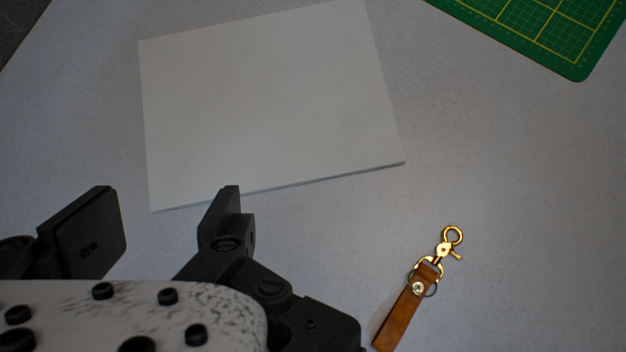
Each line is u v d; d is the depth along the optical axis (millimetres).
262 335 80
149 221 437
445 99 451
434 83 458
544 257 399
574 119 435
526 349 378
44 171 462
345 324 98
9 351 64
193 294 86
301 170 428
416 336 388
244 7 503
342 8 479
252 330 78
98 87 487
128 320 76
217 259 112
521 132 435
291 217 427
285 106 449
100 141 467
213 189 429
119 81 487
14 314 74
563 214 409
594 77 446
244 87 459
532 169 423
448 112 447
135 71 489
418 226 416
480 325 386
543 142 430
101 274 151
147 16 510
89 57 499
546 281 393
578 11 466
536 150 429
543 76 451
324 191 432
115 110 477
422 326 390
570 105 439
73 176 457
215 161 437
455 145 436
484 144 434
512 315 387
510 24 468
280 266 414
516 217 411
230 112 452
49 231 126
